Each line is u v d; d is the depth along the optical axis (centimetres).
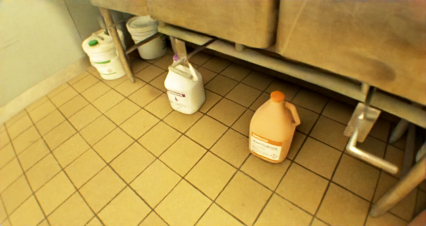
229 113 107.8
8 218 72.9
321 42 41.8
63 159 94.2
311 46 43.6
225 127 101.4
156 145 96.8
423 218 52.2
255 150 84.9
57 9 119.6
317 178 79.8
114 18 152.4
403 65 34.1
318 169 82.4
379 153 84.6
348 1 34.2
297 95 113.7
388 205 58.5
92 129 106.8
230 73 132.5
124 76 139.1
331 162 84.0
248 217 71.9
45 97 130.7
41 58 123.3
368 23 34.2
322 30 40.2
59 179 86.6
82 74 146.1
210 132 99.9
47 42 122.7
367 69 38.9
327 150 88.2
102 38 80.3
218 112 108.9
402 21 30.5
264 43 51.9
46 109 121.7
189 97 100.5
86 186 83.8
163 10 66.4
